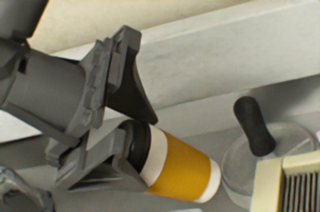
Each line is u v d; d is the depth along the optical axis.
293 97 1.010
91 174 0.650
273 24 0.900
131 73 0.662
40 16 0.590
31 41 1.043
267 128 0.991
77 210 1.065
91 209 1.054
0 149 1.178
